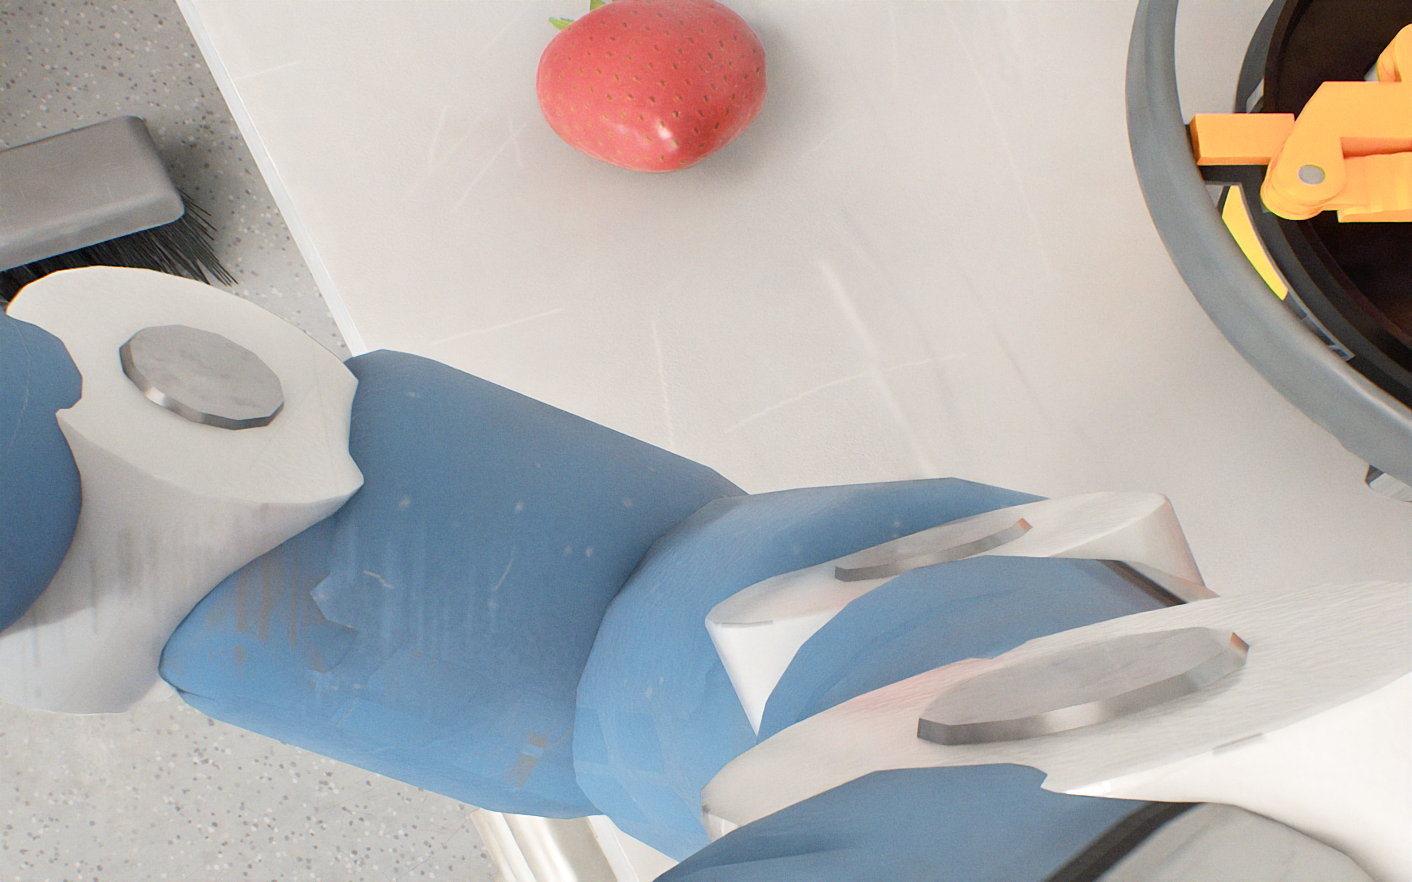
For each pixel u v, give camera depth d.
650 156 0.278
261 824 1.173
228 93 0.317
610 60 0.278
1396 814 0.053
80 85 1.251
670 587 0.105
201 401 0.104
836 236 0.300
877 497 0.102
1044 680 0.061
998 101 0.305
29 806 1.169
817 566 0.099
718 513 0.110
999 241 0.301
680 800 0.103
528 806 0.116
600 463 0.112
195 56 1.257
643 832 0.111
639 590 0.108
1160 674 0.058
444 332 0.294
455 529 0.107
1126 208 0.303
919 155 0.303
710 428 0.294
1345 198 0.231
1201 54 0.308
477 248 0.297
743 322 0.297
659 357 0.295
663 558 0.108
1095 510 0.094
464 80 0.302
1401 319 0.254
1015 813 0.051
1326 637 0.059
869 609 0.083
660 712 0.102
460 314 0.295
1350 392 0.232
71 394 0.100
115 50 1.256
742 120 0.282
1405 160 0.232
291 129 0.299
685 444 0.293
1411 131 0.231
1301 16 0.261
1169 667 0.058
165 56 1.257
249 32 0.302
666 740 0.102
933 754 0.058
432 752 0.112
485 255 0.297
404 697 0.109
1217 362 0.299
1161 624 0.066
